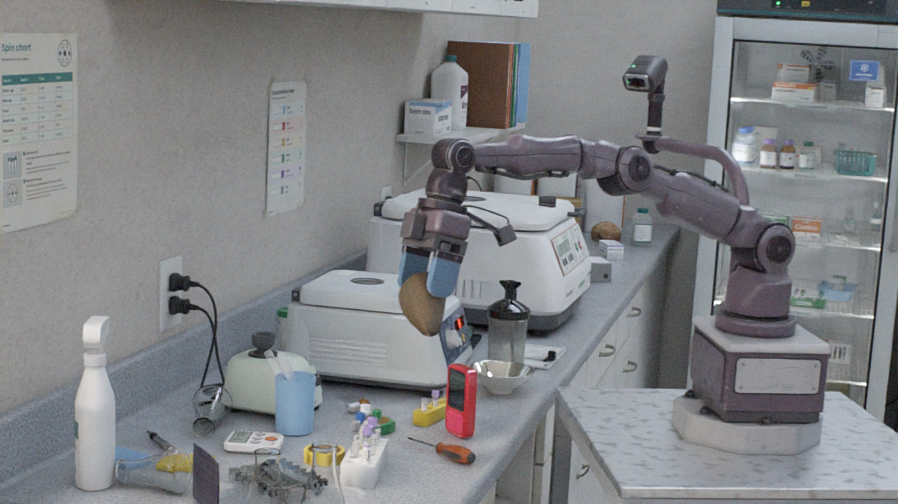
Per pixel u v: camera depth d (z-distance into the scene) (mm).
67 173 2065
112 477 1961
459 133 3796
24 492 1916
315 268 3163
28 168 1959
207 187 2557
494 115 4025
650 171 2016
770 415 2130
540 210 3076
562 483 2475
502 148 1906
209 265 2598
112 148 2196
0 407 1947
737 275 2195
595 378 3438
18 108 1920
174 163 2416
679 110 4856
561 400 2416
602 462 2070
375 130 3498
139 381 2313
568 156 1958
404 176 3768
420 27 3799
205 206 2557
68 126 2054
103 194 2182
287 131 2913
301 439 2225
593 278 3714
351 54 3267
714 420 2141
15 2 1891
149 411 2336
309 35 2990
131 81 2236
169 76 2366
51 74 1995
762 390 2114
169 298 2432
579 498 3366
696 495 1957
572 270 3112
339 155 3251
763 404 2121
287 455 2140
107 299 2225
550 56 4951
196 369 2531
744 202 2370
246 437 2163
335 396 2487
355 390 2533
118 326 2270
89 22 2089
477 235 3018
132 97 2245
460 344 2606
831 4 4000
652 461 2068
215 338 2421
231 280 2704
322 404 2431
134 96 2251
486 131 3910
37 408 2004
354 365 2515
